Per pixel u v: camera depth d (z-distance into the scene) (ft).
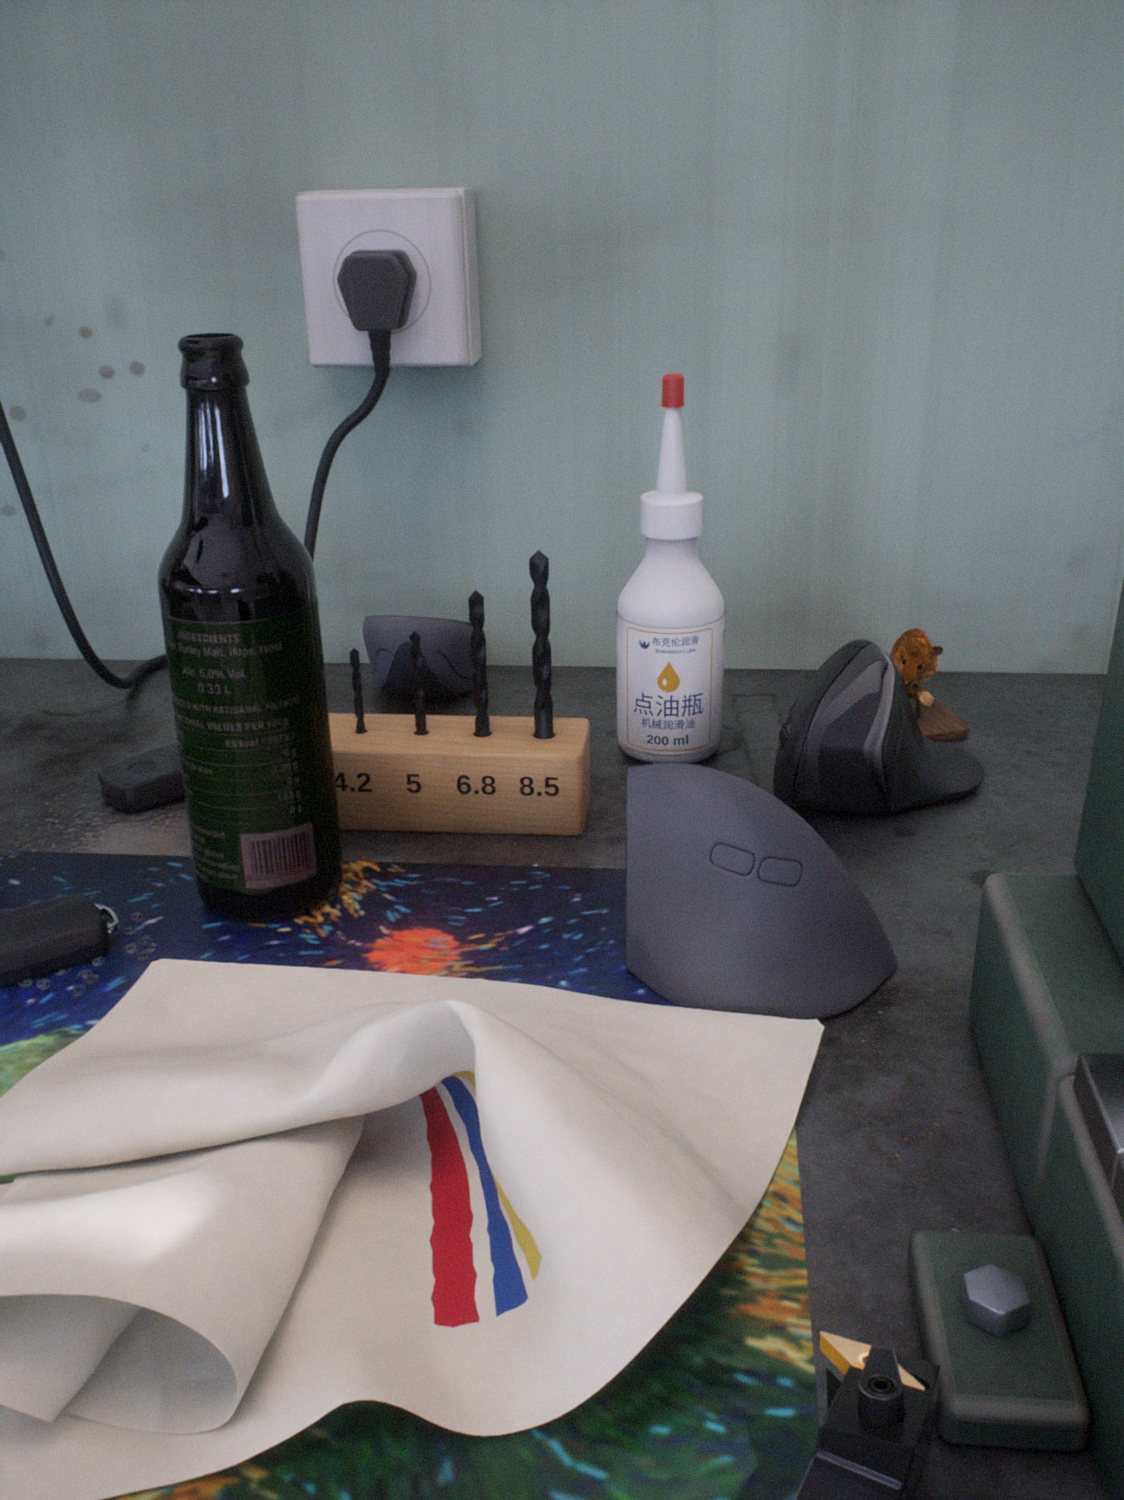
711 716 2.225
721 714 2.259
